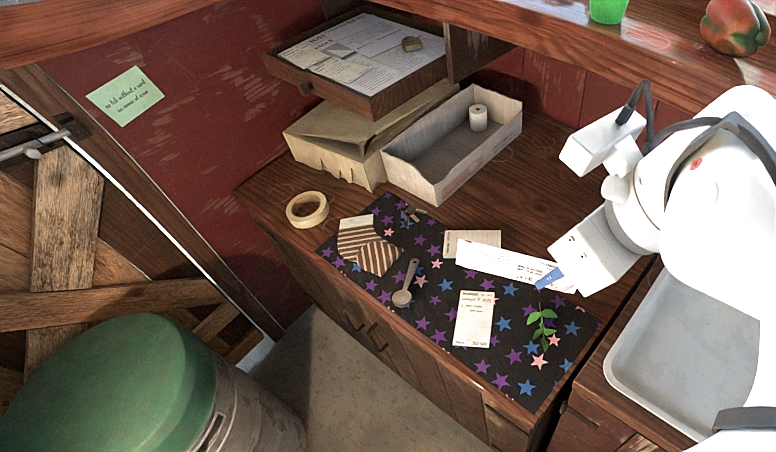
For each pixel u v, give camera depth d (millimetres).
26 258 741
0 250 708
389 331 944
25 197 699
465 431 1347
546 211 977
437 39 870
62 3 582
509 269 484
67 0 584
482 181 1027
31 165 684
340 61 819
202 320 1177
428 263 891
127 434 686
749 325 672
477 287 861
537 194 1007
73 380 738
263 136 1028
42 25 578
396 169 961
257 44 878
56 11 581
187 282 1052
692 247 204
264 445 1043
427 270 882
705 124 229
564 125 1160
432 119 1036
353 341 1508
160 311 1020
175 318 1091
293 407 1367
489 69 1187
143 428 693
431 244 919
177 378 750
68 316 832
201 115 862
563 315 830
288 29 918
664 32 536
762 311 230
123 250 879
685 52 506
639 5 588
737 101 226
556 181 1032
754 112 222
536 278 489
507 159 1073
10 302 743
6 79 607
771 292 211
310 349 1485
